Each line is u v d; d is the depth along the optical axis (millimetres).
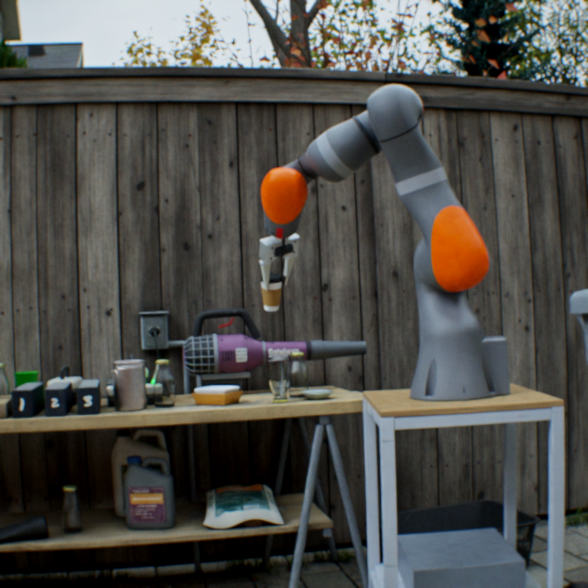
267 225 2167
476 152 2899
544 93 2958
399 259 2795
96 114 2588
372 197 2797
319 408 2226
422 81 2825
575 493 2955
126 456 2376
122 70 2581
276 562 2697
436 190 1924
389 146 1907
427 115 2858
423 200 1925
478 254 1885
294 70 2716
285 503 2506
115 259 2589
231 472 2653
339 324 2756
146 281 2610
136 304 2600
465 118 2894
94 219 2577
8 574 2586
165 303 2623
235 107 2695
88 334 2562
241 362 2476
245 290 2685
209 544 2629
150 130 2628
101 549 2545
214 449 2644
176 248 2637
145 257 2612
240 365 2480
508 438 2193
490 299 2891
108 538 2132
